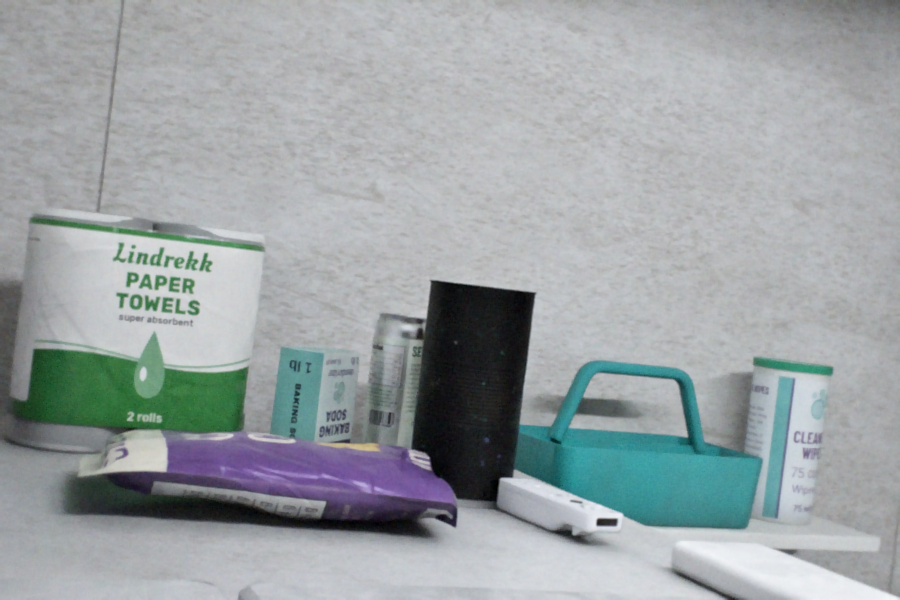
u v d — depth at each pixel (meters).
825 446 1.805
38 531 0.827
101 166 1.393
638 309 1.669
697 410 1.584
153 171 1.411
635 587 0.877
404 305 1.538
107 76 1.385
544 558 0.936
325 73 1.481
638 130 1.652
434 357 1.126
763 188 1.735
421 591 0.727
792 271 1.763
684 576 0.933
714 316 1.716
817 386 1.612
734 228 1.720
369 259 1.517
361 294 1.516
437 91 1.538
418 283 1.544
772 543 1.530
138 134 1.402
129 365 1.160
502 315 1.112
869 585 1.852
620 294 1.656
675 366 1.697
